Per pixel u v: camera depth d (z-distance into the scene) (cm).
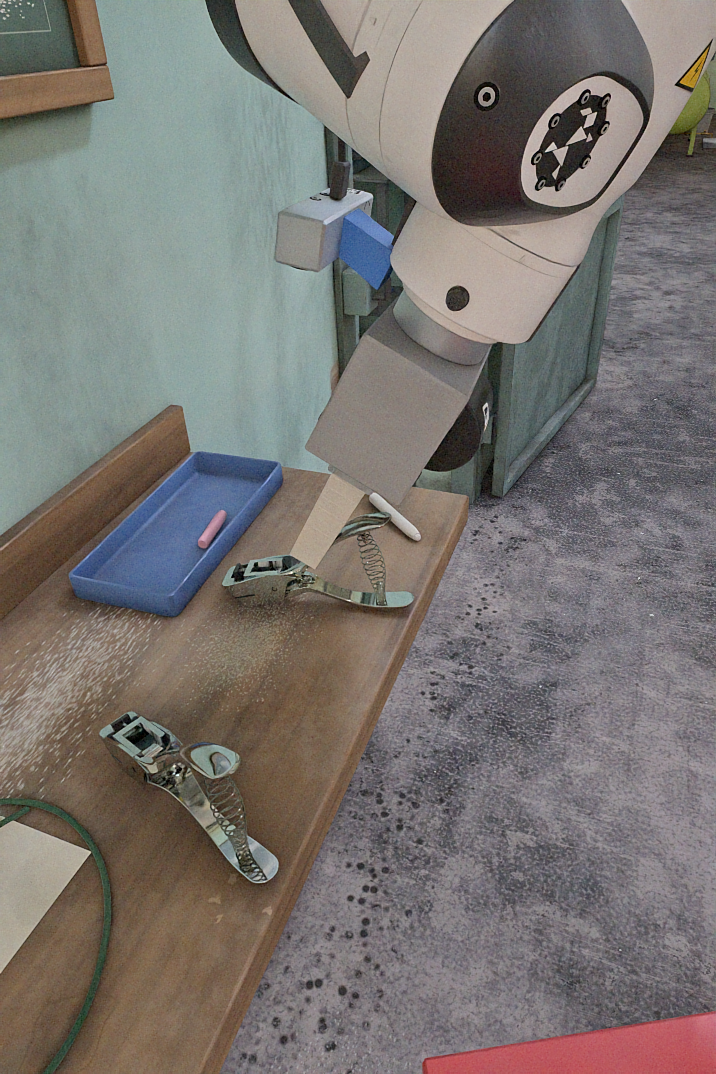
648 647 184.1
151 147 63.6
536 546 219.8
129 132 60.7
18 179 51.2
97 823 40.7
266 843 39.4
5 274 51.5
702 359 328.3
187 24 65.2
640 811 147.1
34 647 52.3
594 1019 117.4
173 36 63.8
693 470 251.9
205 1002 33.1
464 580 208.0
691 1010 118.0
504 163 25.7
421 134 25.5
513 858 139.9
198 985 33.7
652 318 372.3
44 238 54.2
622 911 131.1
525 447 257.8
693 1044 30.9
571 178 28.2
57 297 56.4
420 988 122.0
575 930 128.7
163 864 38.6
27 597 56.9
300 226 36.5
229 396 83.2
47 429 57.8
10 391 53.7
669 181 646.0
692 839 141.9
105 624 54.1
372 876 138.0
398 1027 117.4
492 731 164.5
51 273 55.4
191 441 77.4
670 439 270.1
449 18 23.6
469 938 128.2
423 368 37.9
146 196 64.0
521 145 25.2
